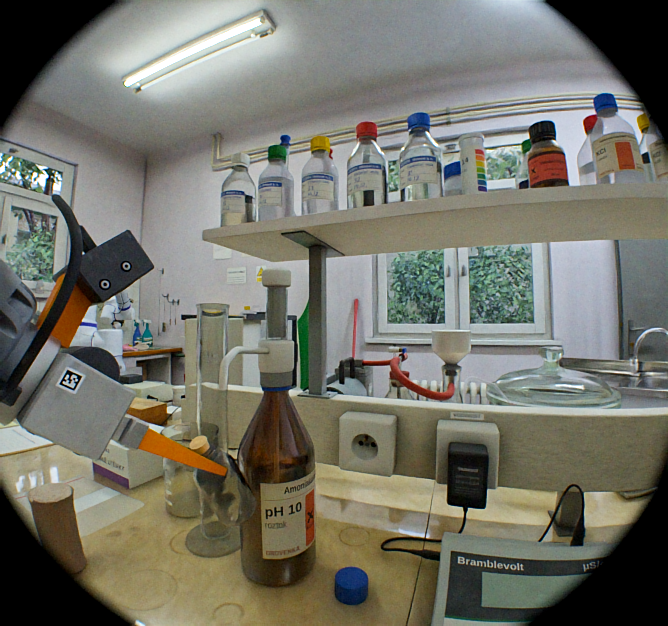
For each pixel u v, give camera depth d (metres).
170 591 0.304
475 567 0.271
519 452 0.422
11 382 0.146
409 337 2.353
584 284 1.898
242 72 2.172
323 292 0.557
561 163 0.358
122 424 0.191
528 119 2.041
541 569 0.252
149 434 0.204
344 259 2.493
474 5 1.563
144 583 0.310
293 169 2.692
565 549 0.266
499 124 2.112
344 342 2.466
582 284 1.902
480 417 0.444
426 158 0.421
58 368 0.165
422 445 0.471
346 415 0.486
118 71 2.026
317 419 0.534
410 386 0.607
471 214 0.399
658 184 0.299
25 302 0.166
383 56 2.034
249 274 2.809
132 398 0.197
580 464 0.392
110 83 2.138
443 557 0.288
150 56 1.932
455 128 2.222
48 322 0.149
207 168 3.044
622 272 1.722
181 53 1.885
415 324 2.323
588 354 1.874
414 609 0.290
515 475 0.422
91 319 2.021
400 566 0.359
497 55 1.945
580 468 0.392
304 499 0.343
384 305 2.410
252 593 0.314
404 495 0.530
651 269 1.652
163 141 3.036
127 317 2.517
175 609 0.278
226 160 2.962
